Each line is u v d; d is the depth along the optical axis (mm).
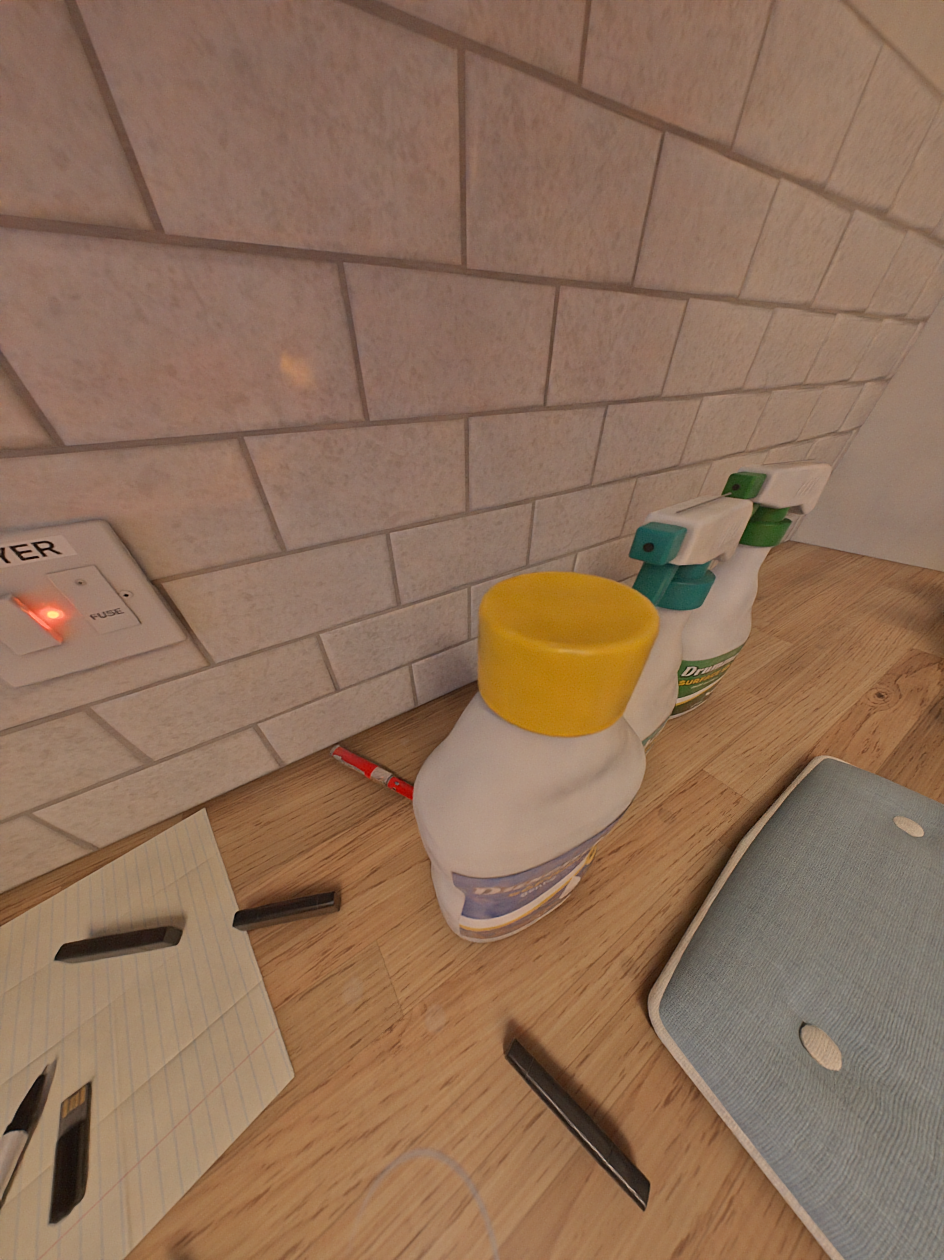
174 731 265
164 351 160
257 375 180
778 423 472
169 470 183
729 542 183
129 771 266
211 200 144
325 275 173
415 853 276
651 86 199
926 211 387
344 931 237
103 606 190
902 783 302
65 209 129
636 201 228
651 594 169
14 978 225
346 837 289
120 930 243
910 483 608
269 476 207
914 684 396
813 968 186
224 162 141
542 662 85
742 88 224
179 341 161
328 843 285
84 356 149
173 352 161
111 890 264
